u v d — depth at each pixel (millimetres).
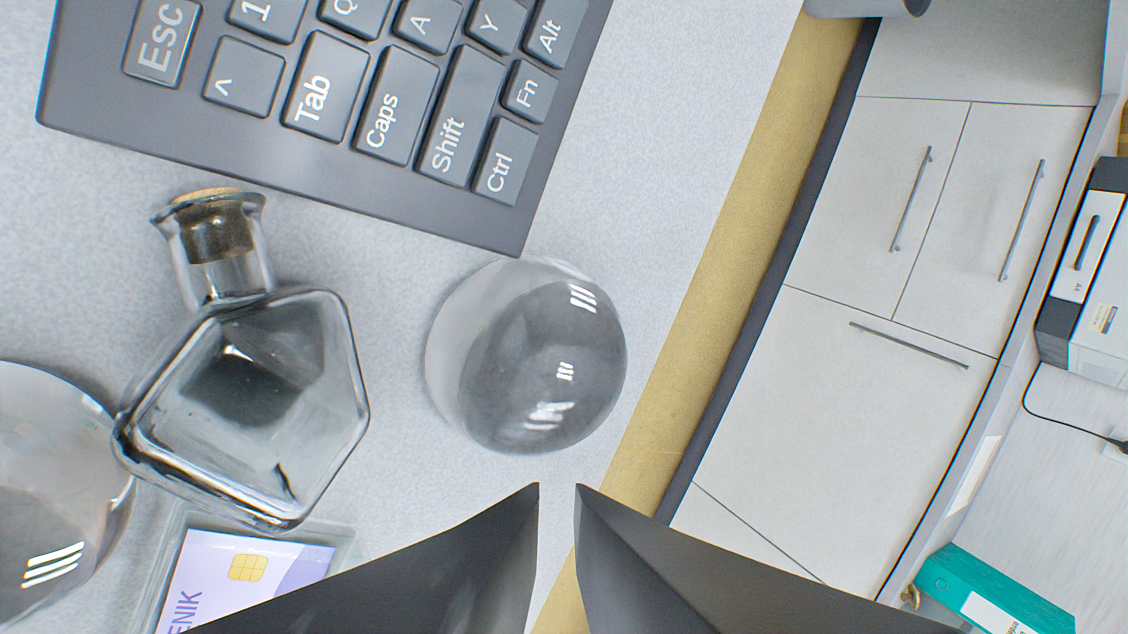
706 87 207
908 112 1192
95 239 110
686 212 224
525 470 221
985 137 1024
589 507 86
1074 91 886
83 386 118
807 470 1203
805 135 1408
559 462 231
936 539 1016
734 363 1523
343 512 178
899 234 1126
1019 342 889
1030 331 900
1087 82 870
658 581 54
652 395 1392
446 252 169
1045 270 873
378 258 156
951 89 1107
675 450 1543
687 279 238
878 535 1026
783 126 1340
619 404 241
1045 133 920
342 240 148
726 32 203
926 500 968
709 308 1407
